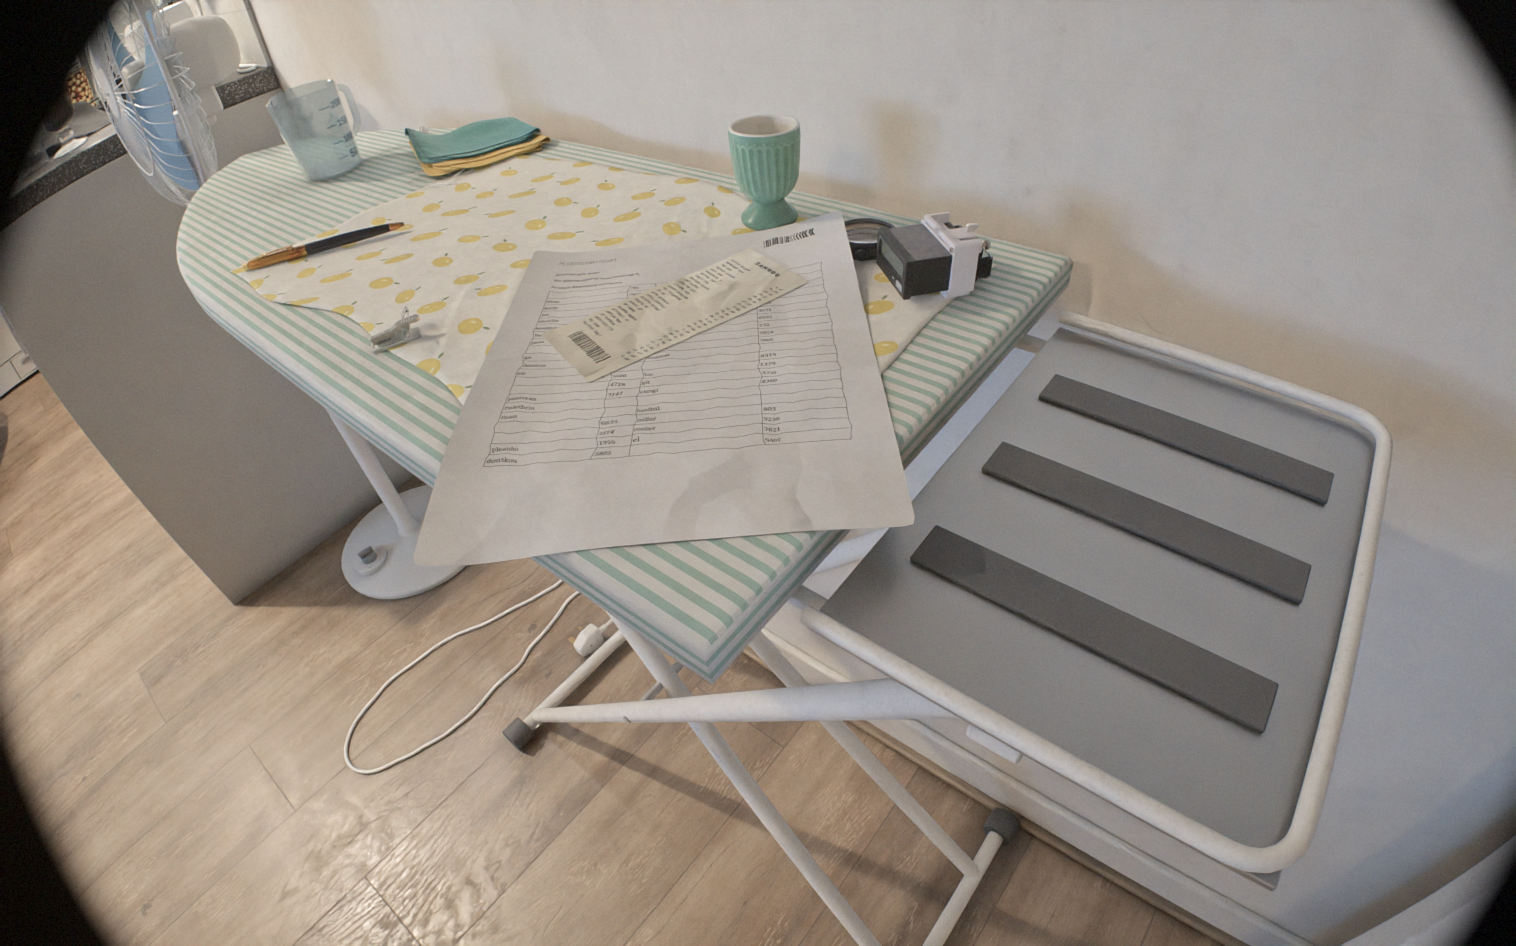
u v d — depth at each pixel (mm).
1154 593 293
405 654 1306
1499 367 358
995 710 261
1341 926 737
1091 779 230
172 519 1246
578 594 1385
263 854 1034
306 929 952
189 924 945
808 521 298
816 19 501
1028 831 1005
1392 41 306
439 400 380
